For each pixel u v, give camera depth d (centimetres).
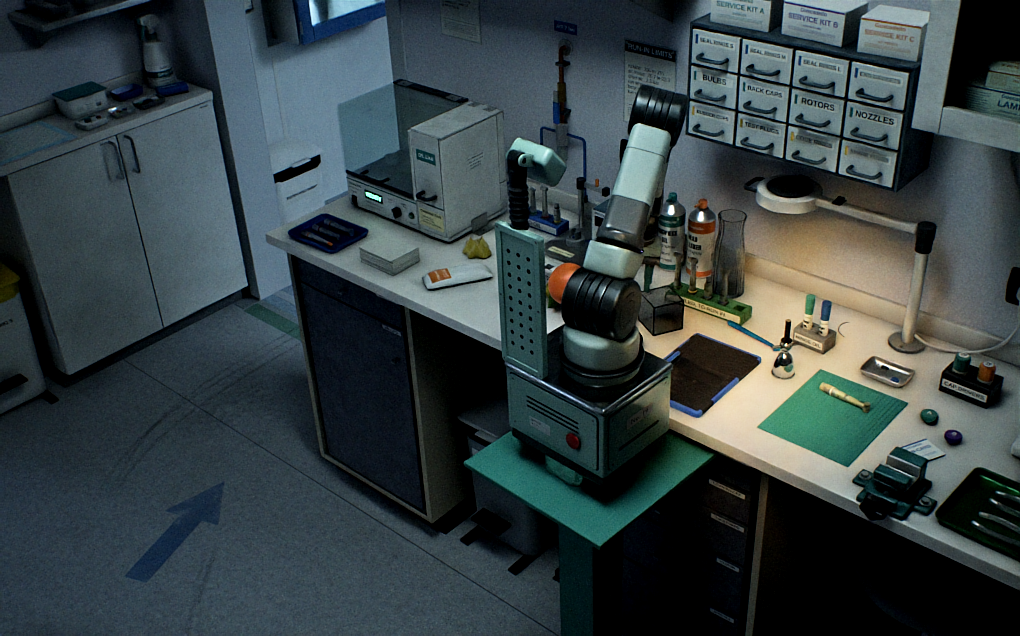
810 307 246.5
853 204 252.1
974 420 225.4
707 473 239.9
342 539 335.4
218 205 426.3
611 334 203.1
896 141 221.8
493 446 234.4
